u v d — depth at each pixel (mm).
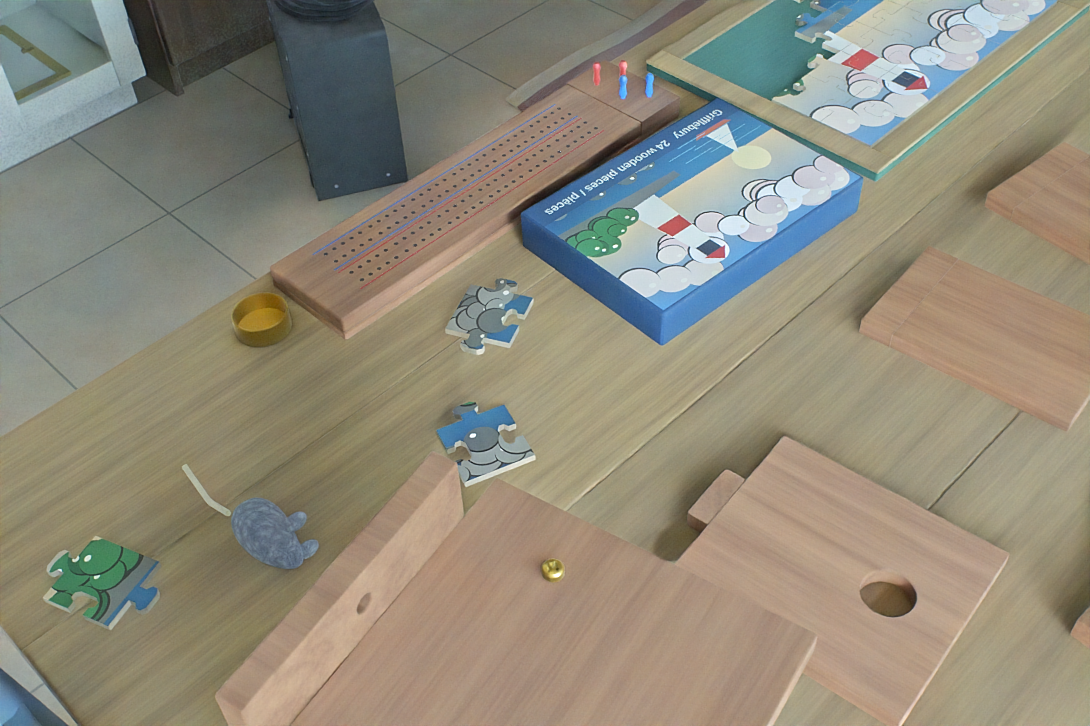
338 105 1954
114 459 738
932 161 903
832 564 649
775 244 811
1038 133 921
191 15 2227
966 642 627
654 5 2474
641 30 2400
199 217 2066
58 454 742
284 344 800
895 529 663
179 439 746
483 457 720
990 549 651
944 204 868
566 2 2497
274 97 2305
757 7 1040
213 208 2081
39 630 657
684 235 811
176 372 786
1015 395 729
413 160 2150
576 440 732
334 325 799
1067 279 810
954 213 861
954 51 979
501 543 478
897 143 901
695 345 783
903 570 645
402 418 750
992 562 646
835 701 608
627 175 858
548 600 459
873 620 625
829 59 979
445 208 859
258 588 669
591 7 2480
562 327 799
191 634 651
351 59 1903
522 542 477
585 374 769
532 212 834
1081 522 675
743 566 651
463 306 810
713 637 445
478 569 470
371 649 448
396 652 446
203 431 750
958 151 910
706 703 427
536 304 815
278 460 731
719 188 843
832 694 610
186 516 705
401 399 761
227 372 784
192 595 668
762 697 427
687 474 711
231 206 2083
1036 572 654
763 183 845
